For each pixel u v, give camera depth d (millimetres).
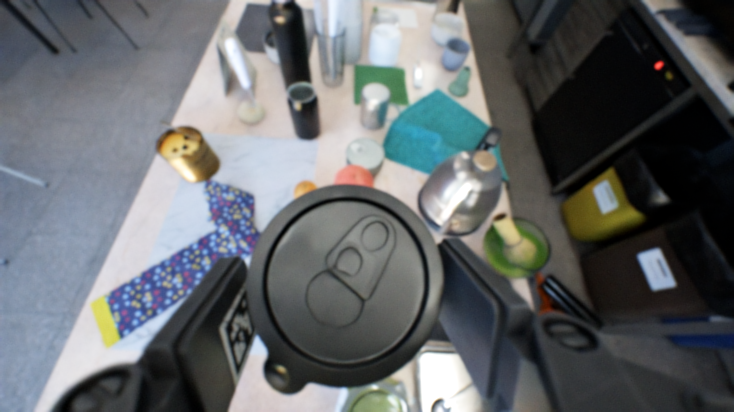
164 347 52
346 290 82
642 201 1228
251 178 588
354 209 87
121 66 2082
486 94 2234
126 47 2182
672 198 1384
